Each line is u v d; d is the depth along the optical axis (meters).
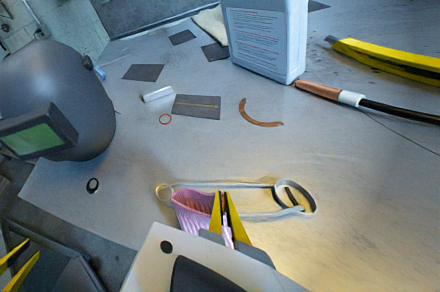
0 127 0.238
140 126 0.367
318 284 0.117
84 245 0.771
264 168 0.190
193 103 0.339
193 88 0.383
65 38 1.184
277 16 0.224
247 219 0.159
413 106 0.168
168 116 0.352
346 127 0.175
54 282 0.673
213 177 0.216
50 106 0.226
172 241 0.066
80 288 0.543
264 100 0.267
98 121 0.300
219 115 0.289
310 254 0.126
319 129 0.188
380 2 0.292
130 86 0.514
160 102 0.399
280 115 0.232
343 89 0.207
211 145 0.256
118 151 0.337
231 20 0.320
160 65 0.529
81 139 0.275
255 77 0.316
